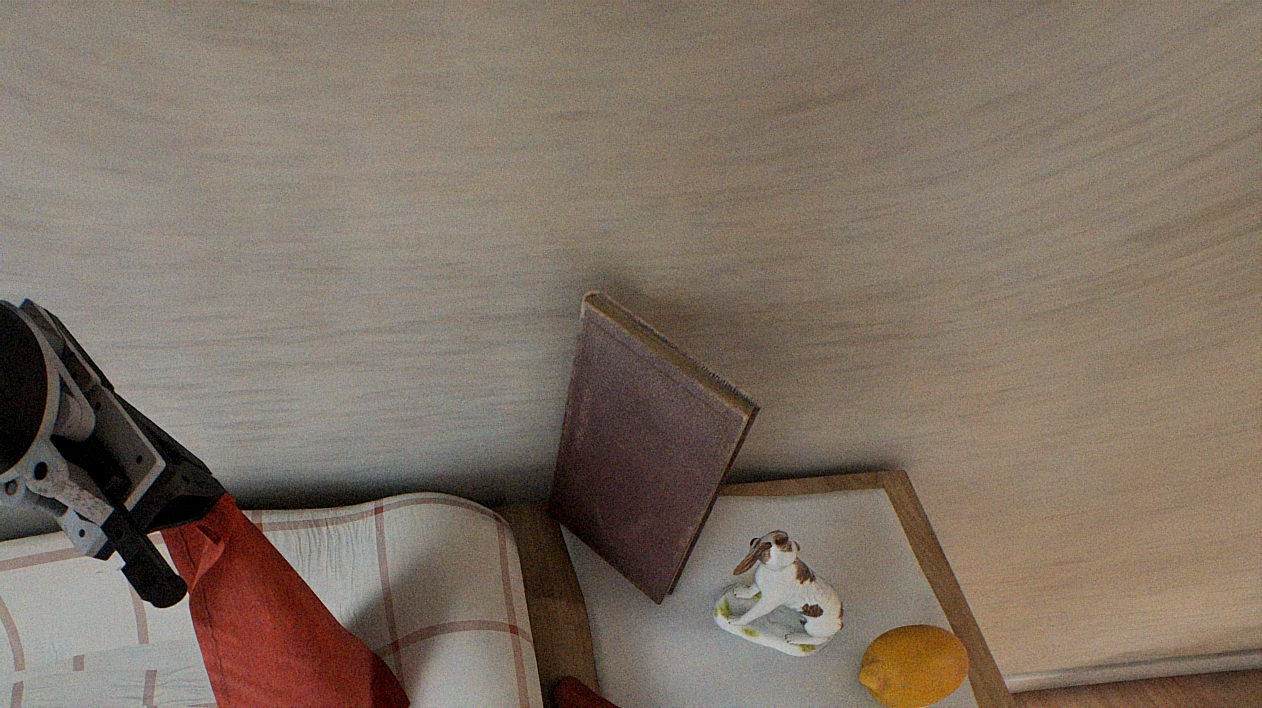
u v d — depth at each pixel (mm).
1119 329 701
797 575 623
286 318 551
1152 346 731
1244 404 840
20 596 629
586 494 685
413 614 604
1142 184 592
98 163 453
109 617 650
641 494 626
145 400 600
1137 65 529
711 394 503
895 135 507
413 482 733
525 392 648
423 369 611
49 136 445
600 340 548
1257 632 1455
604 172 487
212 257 502
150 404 604
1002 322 660
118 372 573
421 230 504
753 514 763
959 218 566
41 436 232
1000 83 506
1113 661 1508
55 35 416
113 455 255
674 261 552
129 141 445
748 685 681
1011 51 495
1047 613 1245
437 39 420
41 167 456
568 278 553
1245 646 1517
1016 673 1499
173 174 458
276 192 471
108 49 418
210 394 604
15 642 643
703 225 530
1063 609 1239
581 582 722
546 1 416
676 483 585
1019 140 536
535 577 723
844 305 611
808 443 762
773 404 704
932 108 502
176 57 419
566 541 741
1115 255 634
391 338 579
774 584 631
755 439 746
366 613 633
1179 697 1579
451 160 468
